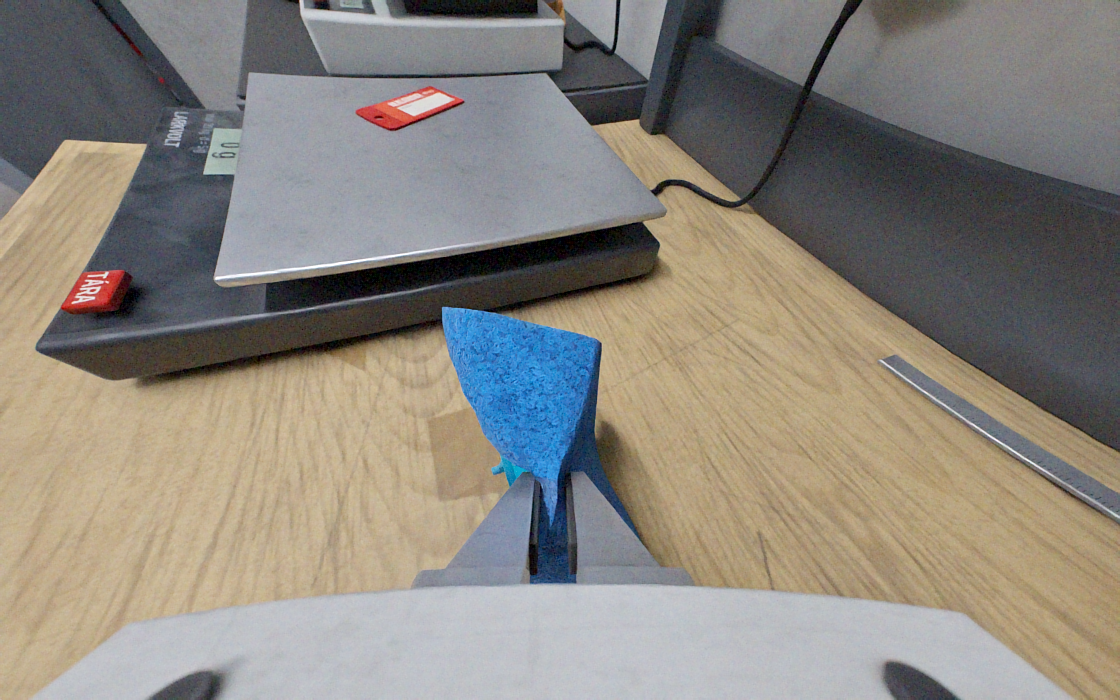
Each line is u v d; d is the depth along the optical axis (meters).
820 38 0.368
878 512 0.226
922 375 0.285
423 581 0.073
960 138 0.301
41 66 1.034
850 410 0.267
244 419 0.243
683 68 0.481
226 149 0.352
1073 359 0.260
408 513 0.211
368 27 0.455
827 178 0.348
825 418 0.262
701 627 0.051
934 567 0.212
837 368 0.290
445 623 0.051
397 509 0.212
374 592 0.056
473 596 0.054
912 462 0.246
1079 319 0.254
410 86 0.401
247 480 0.220
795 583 0.201
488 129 0.355
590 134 0.360
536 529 0.093
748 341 0.303
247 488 0.218
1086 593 0.213
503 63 0.517
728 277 0.353
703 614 0.052
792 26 0.389
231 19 1.415
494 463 0.230
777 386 0.277
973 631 0.054
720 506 0.221
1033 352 0.271
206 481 0.220
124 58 1.335
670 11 0.456
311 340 0.263
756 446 0.246
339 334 0.266
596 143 0.349
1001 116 0.285
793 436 0.252
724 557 0.205
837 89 0.361
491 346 0.117
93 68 1.185
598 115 0.574
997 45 0.284
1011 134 0.283
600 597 0.054
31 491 0.218
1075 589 0.213
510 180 0.301
